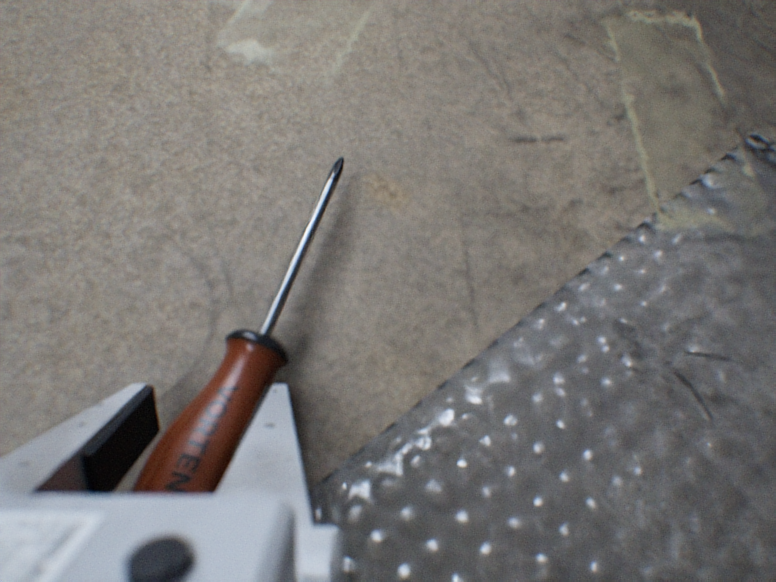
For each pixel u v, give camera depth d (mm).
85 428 124
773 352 184
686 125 227
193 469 129
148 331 171
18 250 180
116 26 228
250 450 115
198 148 204
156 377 165
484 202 202
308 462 158
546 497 158
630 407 172
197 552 57
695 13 259
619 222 203
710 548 155
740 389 177
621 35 248
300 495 100
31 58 217
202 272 182
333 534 86
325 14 240
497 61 235
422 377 171
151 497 65
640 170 214
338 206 197
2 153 196
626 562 152
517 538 153
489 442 164
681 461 165
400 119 217
